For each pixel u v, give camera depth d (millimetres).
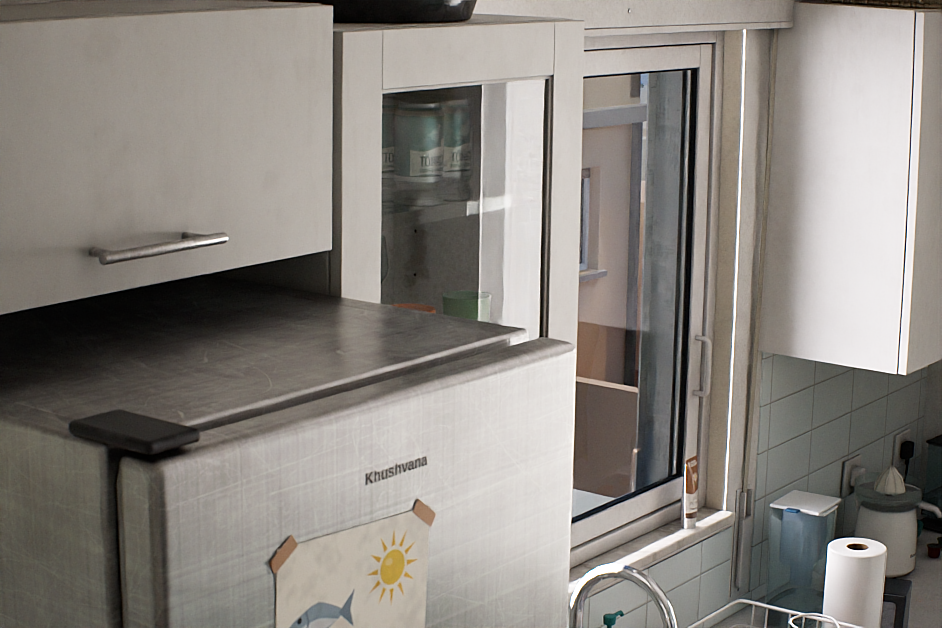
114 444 1460
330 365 1753
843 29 3425
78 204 1769
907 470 4312
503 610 1851
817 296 3556
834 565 3446
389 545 1684
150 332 1883
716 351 3604
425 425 1703
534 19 2377
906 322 3446
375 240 2141
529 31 2325
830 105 3470
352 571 1646
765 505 3781
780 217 3578
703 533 3536
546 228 2424
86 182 1774
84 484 1491
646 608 3441
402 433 1677
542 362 1843
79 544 1509
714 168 3511
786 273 3590
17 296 1724
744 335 3607
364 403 1637
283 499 1558
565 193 2441
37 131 1714
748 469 3691
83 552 1508
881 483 3943
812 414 3900
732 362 3586
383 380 1747
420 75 2163
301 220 2033
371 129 2106
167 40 1832
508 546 1841
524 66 2327
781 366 3747
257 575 1545
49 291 1755
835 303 3534
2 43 1663
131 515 1461
